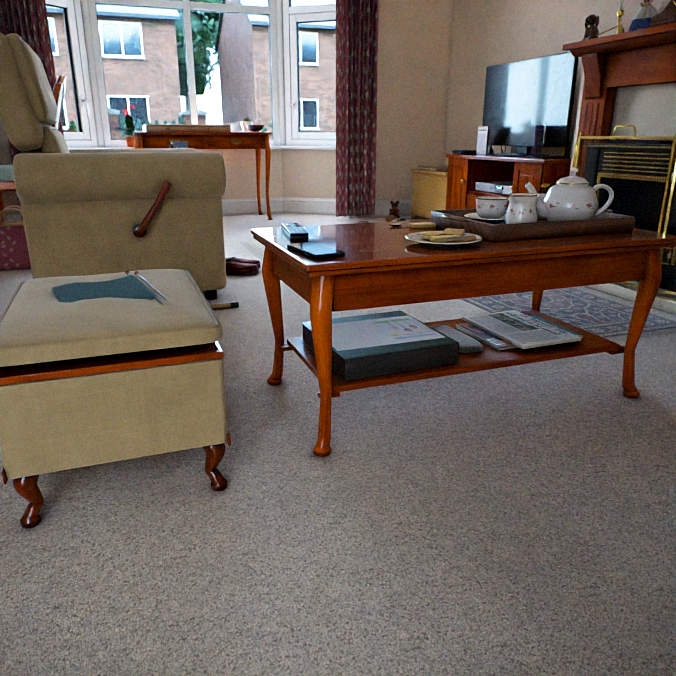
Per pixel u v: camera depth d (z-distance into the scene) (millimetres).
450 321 1844
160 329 1087
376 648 848
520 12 4201
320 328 1255
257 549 1051
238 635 871
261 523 1122
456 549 1051
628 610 915
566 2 3784
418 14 4900
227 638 865
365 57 4771
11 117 2219
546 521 1126
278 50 5272
